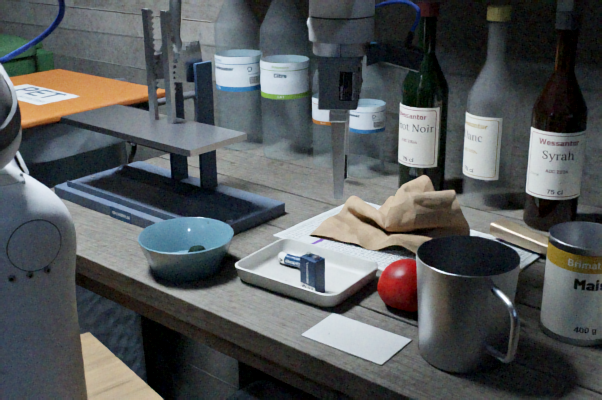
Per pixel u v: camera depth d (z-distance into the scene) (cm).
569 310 80.8
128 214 114.7
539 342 82.4
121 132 112.8
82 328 231.3
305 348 81.8
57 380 74.6
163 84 178.2
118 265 101.6
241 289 94.8
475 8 124.2
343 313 88.8
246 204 115.0
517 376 76.5
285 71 137.5
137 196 121.0
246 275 95.2
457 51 128.2
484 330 74.8
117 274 100.2
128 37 181.9
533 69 120.6
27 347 72.0
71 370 75.8
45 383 73.9
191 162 143.1
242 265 97.6
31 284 70.0
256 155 147.5
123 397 93.1
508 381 75.7
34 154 222.7
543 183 108.4
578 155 106.9
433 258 81.5
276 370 90.3
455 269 82.6
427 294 75.9
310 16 90.5
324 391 86.0
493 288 72.8
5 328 71.0
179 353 202.5
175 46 116.6
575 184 108.3
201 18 164.6
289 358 83.0
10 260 68.1
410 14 132.0
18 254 68.1
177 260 94.4
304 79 139.7
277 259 100.4
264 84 140.1
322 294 88.6
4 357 72.1
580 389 74.3
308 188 129.0
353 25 87.8
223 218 111.9
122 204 117.3
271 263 101.0
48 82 163.1
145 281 97.1
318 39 89.3
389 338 83.1
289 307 90.3
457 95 130.4
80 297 227.4
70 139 208.8
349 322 86.5
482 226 112.7
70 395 76.3
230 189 123.5
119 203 117.7
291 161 143.0
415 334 84.3
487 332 74.9
